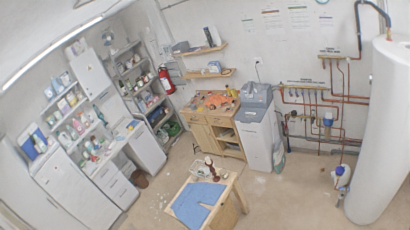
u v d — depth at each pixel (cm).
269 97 220.1
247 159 257.8
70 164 190.6
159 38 261.7
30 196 144.3
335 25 145.5
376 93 89.7
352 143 208.7
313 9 148.0
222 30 215.6
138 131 280.2
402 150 80.0
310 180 222.4
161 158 319.2
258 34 197.2
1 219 122.6
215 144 288.1
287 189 225.9
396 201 140.1
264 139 219.6
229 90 261.6
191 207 164.9
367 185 118.7
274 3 164.9
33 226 139.2
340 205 178.7
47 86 202.0
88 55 230.3
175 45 251.4
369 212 127.6
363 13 120.3
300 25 165.8
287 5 159.1
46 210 160.3
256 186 246.0
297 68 198.8
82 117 240.7
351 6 123.7
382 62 74.5
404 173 89.0
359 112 184.0
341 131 213.5
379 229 130.0
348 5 124.9
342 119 196.6
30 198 143.8
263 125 212.1
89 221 206.5
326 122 203.7
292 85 210.7
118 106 305.4
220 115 240.6
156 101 333.0
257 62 214.1
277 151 228.2
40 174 155.9
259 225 201.5
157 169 322.4
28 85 176.2
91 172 224.3
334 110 203.1
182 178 297.2
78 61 219.3
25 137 155.4
